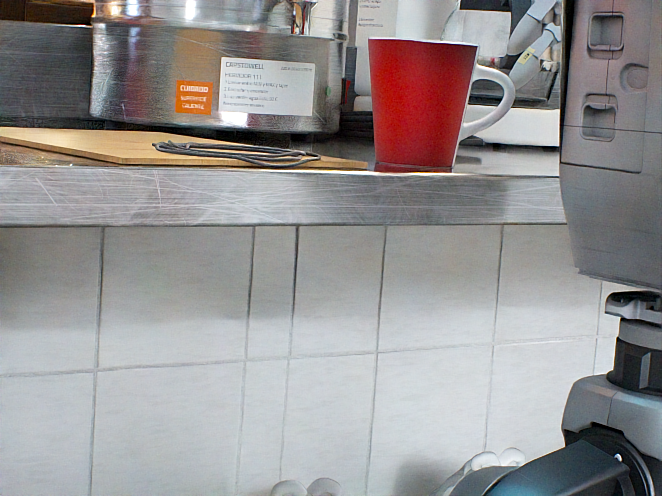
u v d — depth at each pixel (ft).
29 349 5.276
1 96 4.948
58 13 5.472
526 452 6.784
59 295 5.313
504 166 4.069
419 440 6.399
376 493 6.302
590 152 3.167
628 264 3.200
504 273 6.550
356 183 3.443
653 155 3.030
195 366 5.689
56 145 3.393
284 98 4.508
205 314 5.680
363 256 6.081
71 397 5.399
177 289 5.593
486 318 6.522
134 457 5.589
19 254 5.202
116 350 5.479
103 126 4.740
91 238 5.355
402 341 6.266
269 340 5.872
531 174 3.796
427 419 6.408
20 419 5.294
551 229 6.677
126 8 4.503
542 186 3.785
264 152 3.639
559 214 3.834
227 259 5.702
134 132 4.205
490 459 5.883
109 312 5.440
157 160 3.196
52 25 5.018
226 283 5.715
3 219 2.951
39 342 5.294
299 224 3.369
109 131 4.166
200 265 5.636
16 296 5.218
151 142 3.772
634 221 3.128
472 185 3.649
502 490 3.173
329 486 5.517
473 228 6.405
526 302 6.651
